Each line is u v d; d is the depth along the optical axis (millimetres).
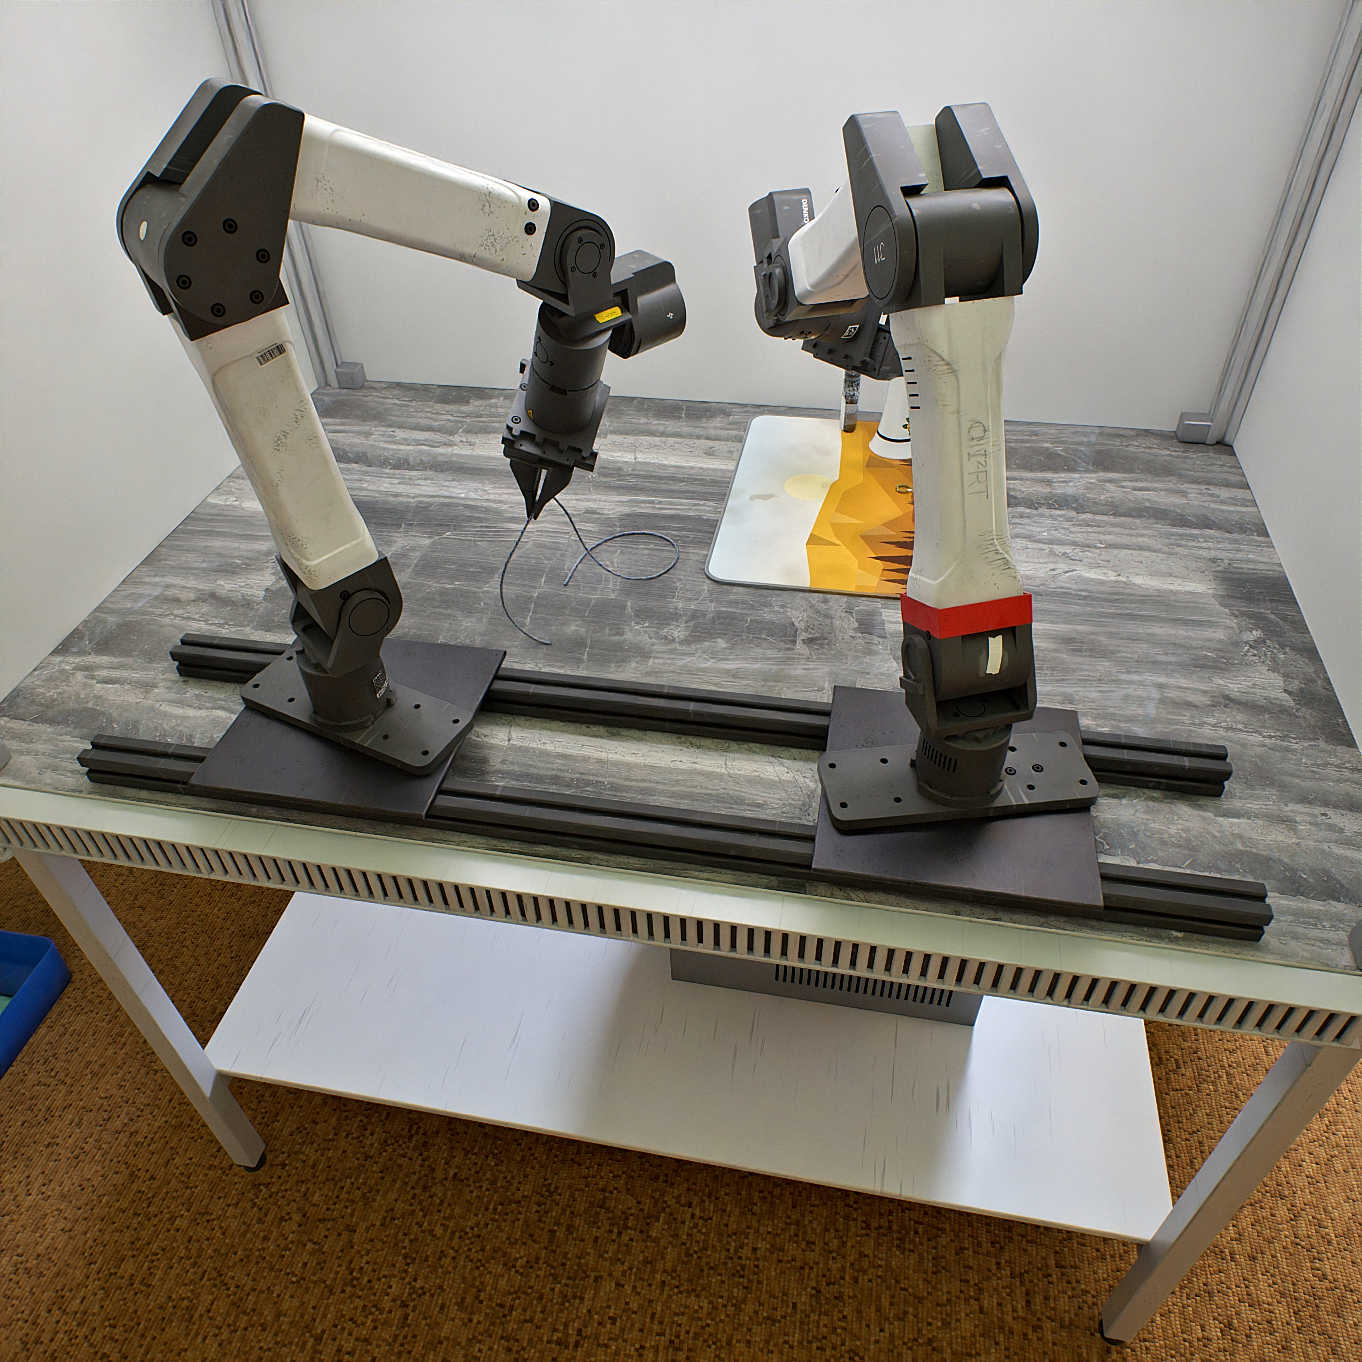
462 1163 1397
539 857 781
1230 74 1004
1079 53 1016
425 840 797
